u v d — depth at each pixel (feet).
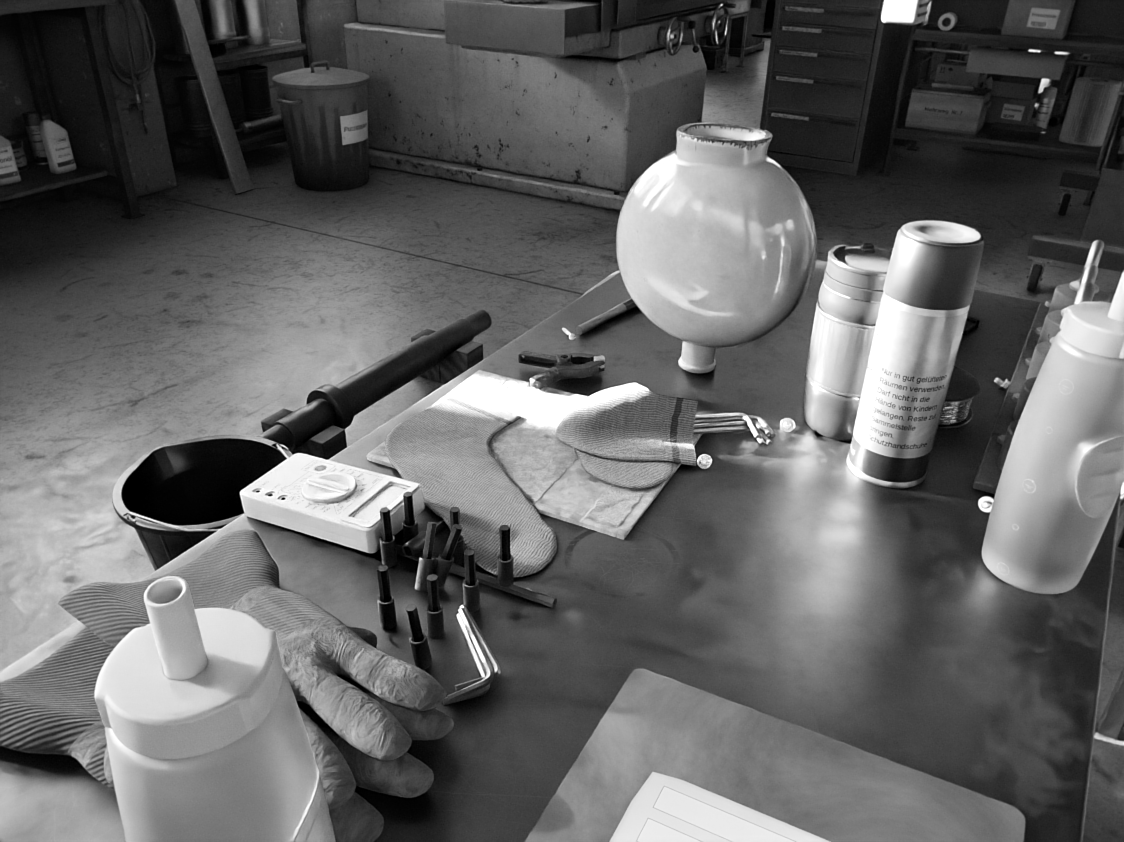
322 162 14.020
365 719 1.626
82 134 13.486
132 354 9.200
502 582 2.099
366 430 7.973
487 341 9.597
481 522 2.343
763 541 2.308
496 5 11.169
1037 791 1.670
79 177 12.490
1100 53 13.396
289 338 9.586
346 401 7.372
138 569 6.299
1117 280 11.451
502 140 14.300
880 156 16.820
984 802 1.636
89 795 1.632
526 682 1.883
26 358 9.086
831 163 15.719
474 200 14.002
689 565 2.221
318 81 13.439
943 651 1.979
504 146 14.329
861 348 2.554
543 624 2.033
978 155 17.009
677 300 2.872
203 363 9.050
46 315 10.005
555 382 3.044
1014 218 13.638
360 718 1.628
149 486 5.897
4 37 12.672
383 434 2.735
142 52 13.266
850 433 2.707
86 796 1.630
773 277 2.714
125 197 12.855
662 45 13.178
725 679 1.899
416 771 1.616
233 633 1.049
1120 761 5.013
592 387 3.017
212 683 0.983
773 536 2.327
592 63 12.990
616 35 12.087
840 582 2.174
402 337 9.650
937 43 17.515
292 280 11.013
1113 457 1.941
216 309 10.218
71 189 13.645
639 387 2.692
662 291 2.889
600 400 2.703
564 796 1.633
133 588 2.061
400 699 1.704
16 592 6.074
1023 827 1.593
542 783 1.669
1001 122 15.617
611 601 2.103
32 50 12.615
